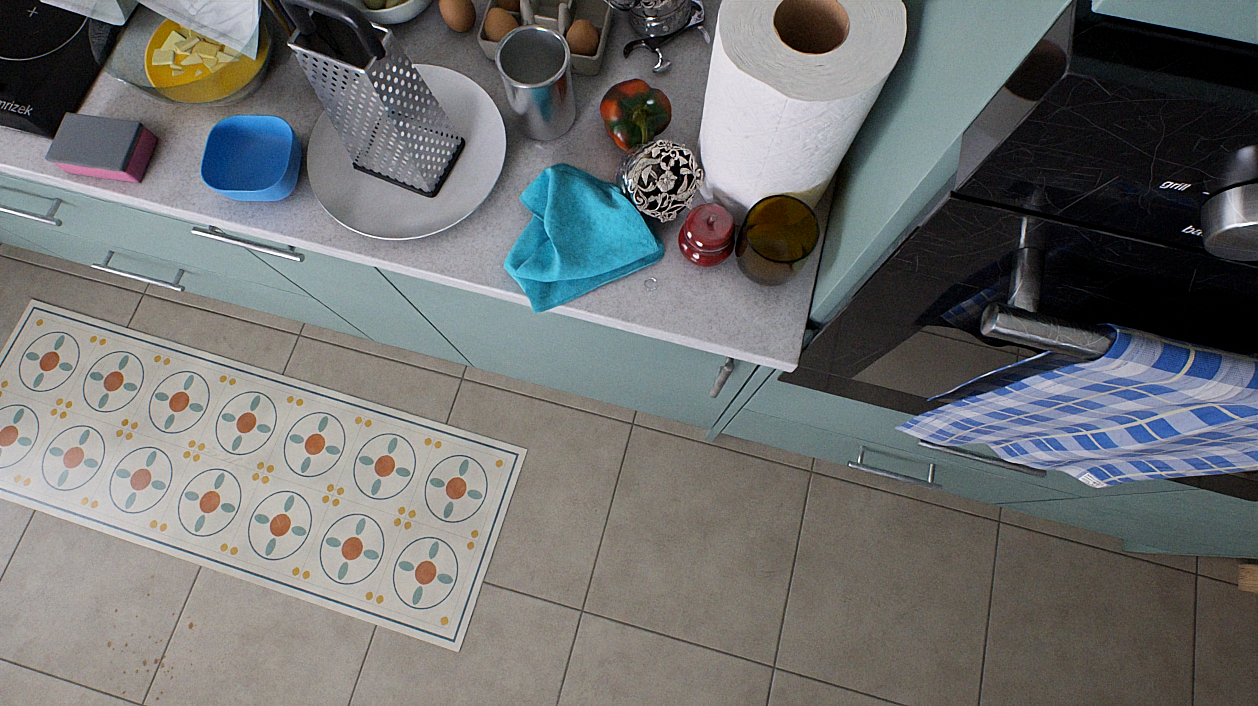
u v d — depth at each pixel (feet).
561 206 2.349
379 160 2.360
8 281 5.625
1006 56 1.114
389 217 2.420
